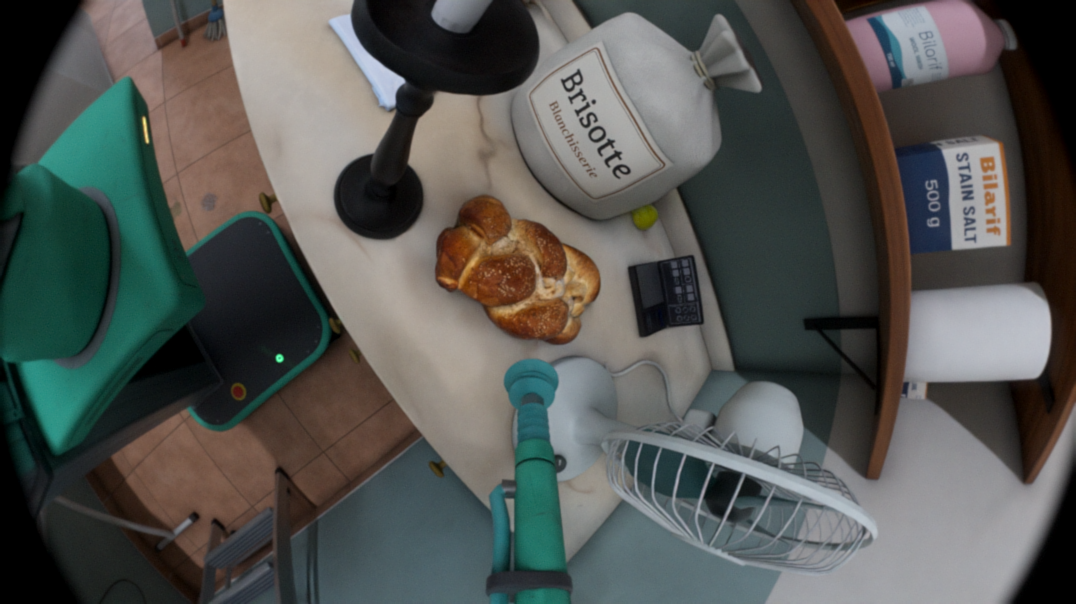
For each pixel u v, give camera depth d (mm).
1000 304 95
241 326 631
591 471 459
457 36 106
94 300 84
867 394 369
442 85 102
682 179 332
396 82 302
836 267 383
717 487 216
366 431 1038
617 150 309
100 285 91
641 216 522
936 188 142
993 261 140
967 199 113
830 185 333
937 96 131
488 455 366
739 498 154
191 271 196
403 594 456
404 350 319
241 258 633
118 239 109
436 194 344
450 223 354
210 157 695
